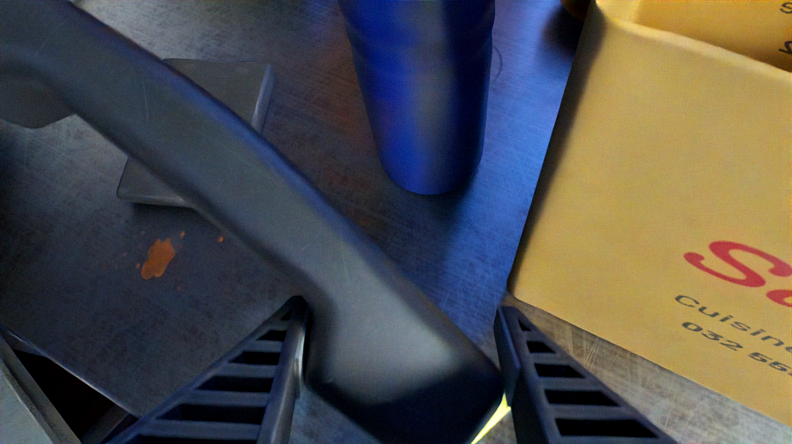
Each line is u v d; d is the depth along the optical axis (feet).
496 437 1.079
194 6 1.562
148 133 0.396
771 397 0.951
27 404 1.813
